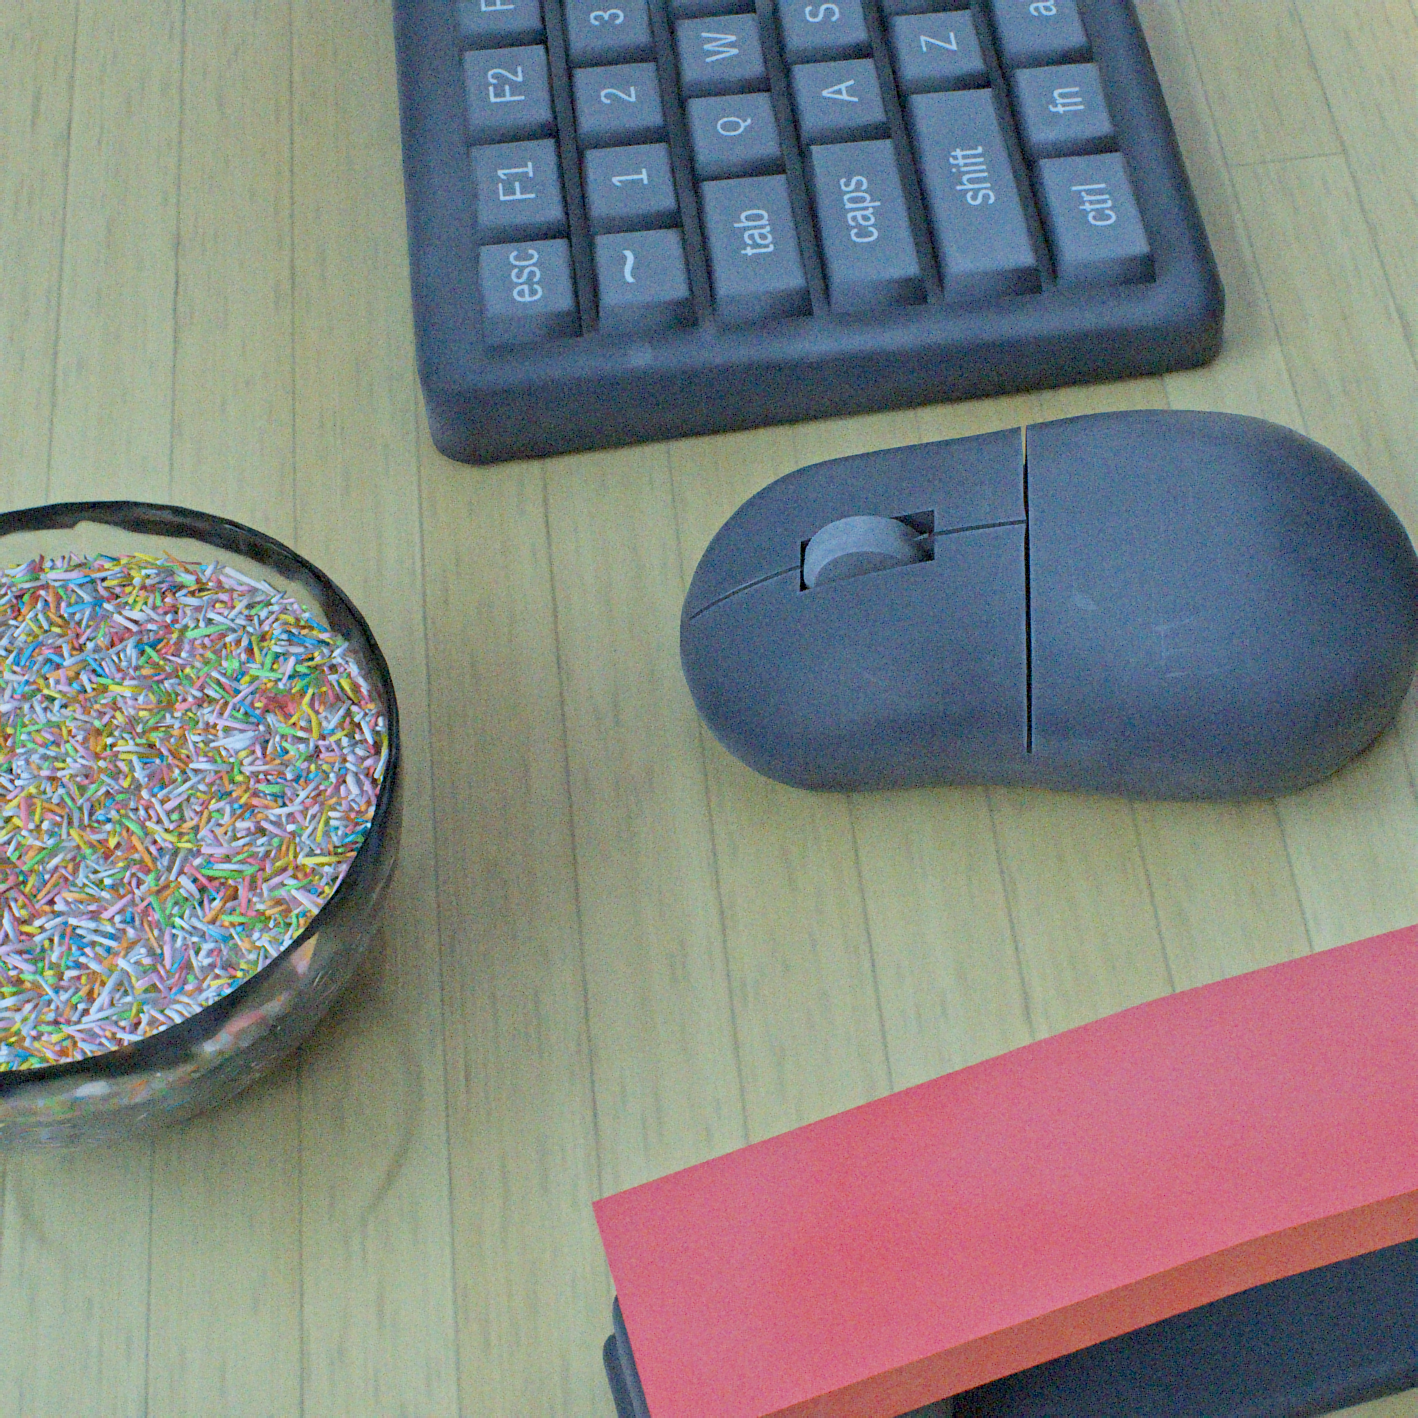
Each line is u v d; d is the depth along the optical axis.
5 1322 0.416
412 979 0.447
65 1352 0.413
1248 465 0.449
